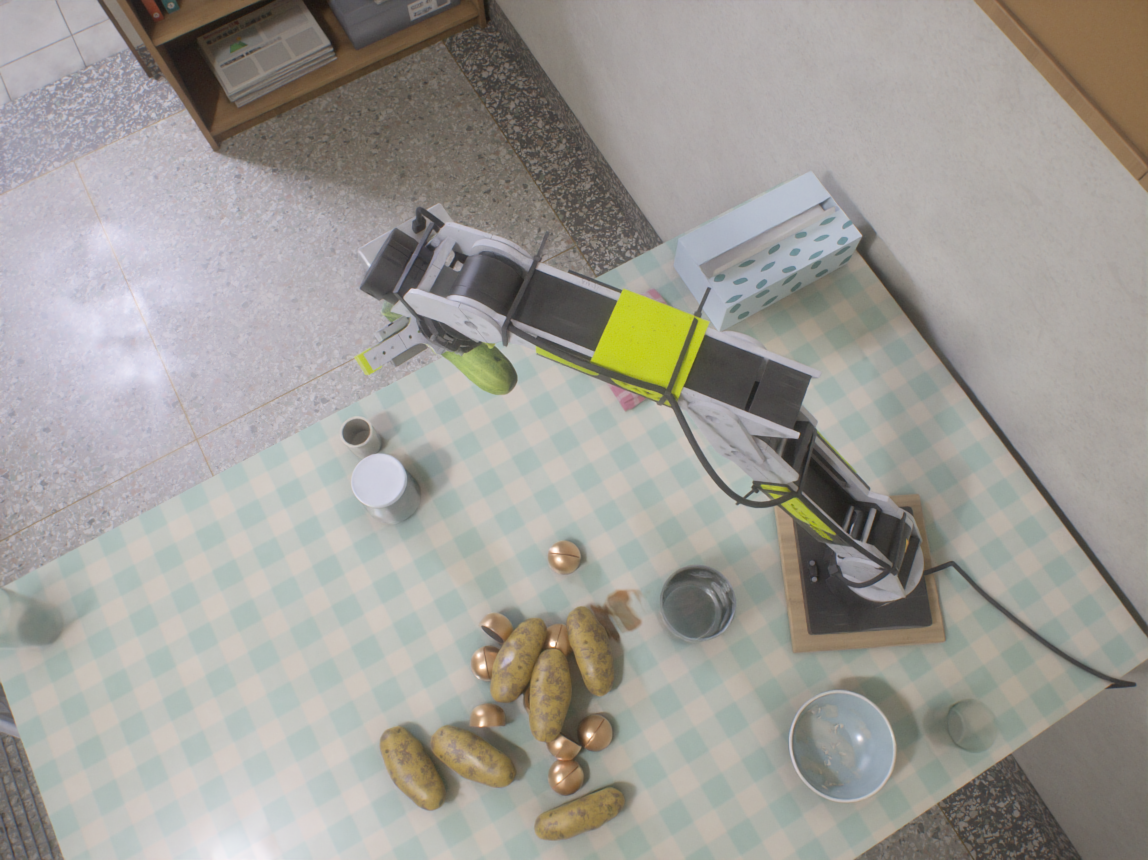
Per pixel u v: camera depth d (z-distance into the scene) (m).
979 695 0.999
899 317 1.151
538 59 2.074
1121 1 0.675
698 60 1.371
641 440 1.099
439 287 0.753
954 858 1.625
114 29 2.254
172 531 1.065
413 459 1.092
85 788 0.971
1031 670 1.008
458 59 2.214
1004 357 1.050
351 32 2.093
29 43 2.242
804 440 0.758
